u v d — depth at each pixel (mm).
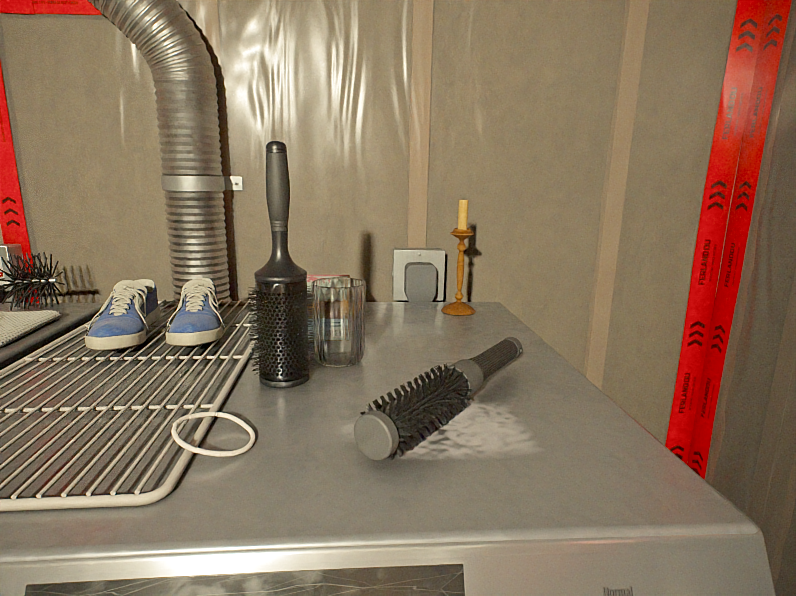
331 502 371
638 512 367
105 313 674
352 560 332
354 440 457
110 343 621
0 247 959
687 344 1156
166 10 831
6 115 948
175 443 448
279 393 552
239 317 839
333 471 409
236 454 425
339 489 386
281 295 539
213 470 408
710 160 1063
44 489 364
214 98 910
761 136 1009
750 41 1015
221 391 538
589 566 342
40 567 319
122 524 346
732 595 344
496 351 581
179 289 952
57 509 360
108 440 452
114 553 324
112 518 351
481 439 461
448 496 380
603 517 360
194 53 864
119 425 478
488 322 835
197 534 337
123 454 411
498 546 341
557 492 388
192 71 867
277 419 494
